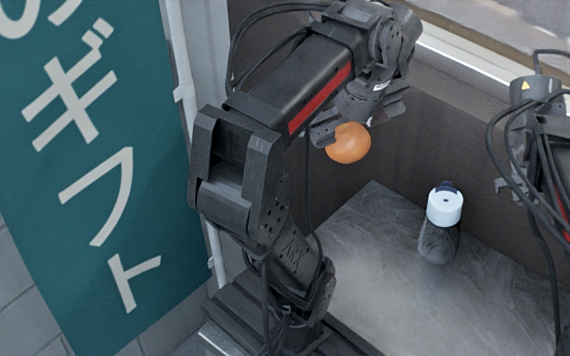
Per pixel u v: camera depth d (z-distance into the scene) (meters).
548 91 0.755
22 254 1.112
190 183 0.718
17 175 1.029
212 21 1.379
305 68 0.735
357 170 1.324
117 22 1.049
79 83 1.047
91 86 1.070
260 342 1.018
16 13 0.902
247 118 0.685
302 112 0.720
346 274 1.150
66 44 0.991
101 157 1.157
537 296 1.098
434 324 1.074
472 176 1.127
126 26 1.067
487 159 1.084
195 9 1.396
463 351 1.036
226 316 1.051
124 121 1.160
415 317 1.085
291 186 1.504
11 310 1.525
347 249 1.186
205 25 1.402
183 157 1.314
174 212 1.368
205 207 0.716
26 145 1.017
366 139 1.028
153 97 1.184
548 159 0.658
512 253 1.154
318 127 0.954
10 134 0.984
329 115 0.955
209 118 0.682
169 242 1.400
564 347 0.543
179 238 1.420
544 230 1.076
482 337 1.051
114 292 1.332
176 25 1.135
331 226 1.223
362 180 1.330
